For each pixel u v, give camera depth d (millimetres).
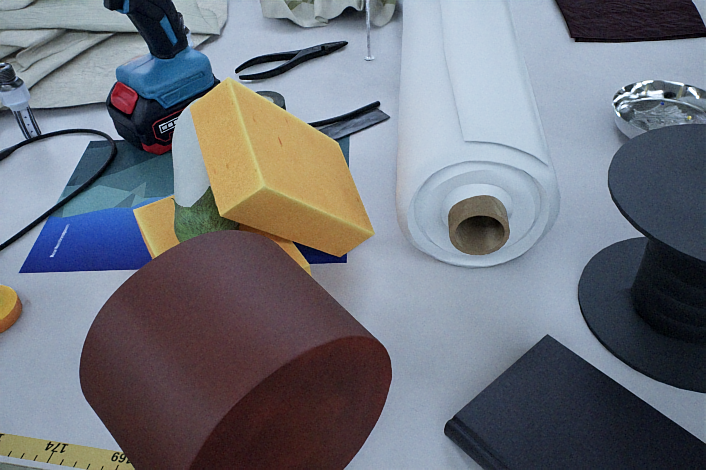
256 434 331
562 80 783
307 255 582
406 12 744
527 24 899
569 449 413
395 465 430
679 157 463
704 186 438
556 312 518
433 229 529
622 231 583
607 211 604
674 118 668
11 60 854
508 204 505
